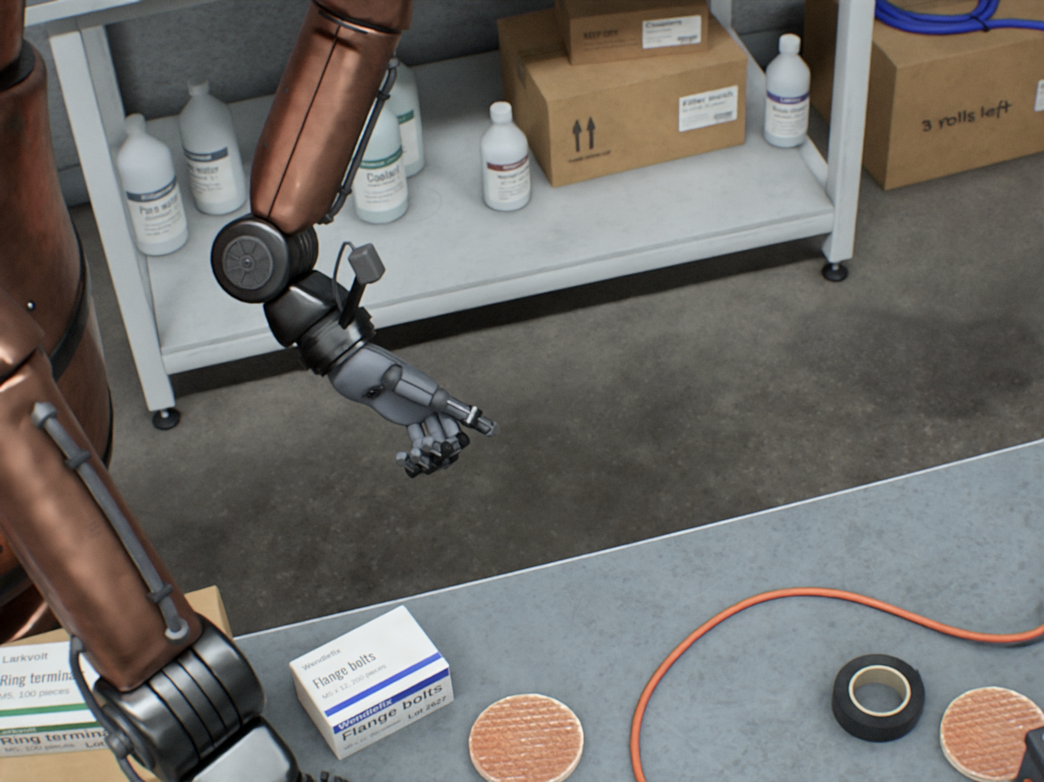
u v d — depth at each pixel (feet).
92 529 2.562
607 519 7.723
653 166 8.784
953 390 8.218
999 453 4.421
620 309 8.768
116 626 2.605
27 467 2.492
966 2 9.281
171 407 8.399
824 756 3.767
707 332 8.608
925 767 3.726
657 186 8.657
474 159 8.902
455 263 8.282
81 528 2.551
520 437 8.130
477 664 4.011
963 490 4.332
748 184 8.637
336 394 8.408
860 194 9.387
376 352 4.183
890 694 3.880
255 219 4.072
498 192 8.467
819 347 8.488
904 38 9.014
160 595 2.613
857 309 8.684
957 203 9.296
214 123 8.285
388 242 8.428
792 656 3.979
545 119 8.439
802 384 8.300
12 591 3.717
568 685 3.953
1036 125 9.451
